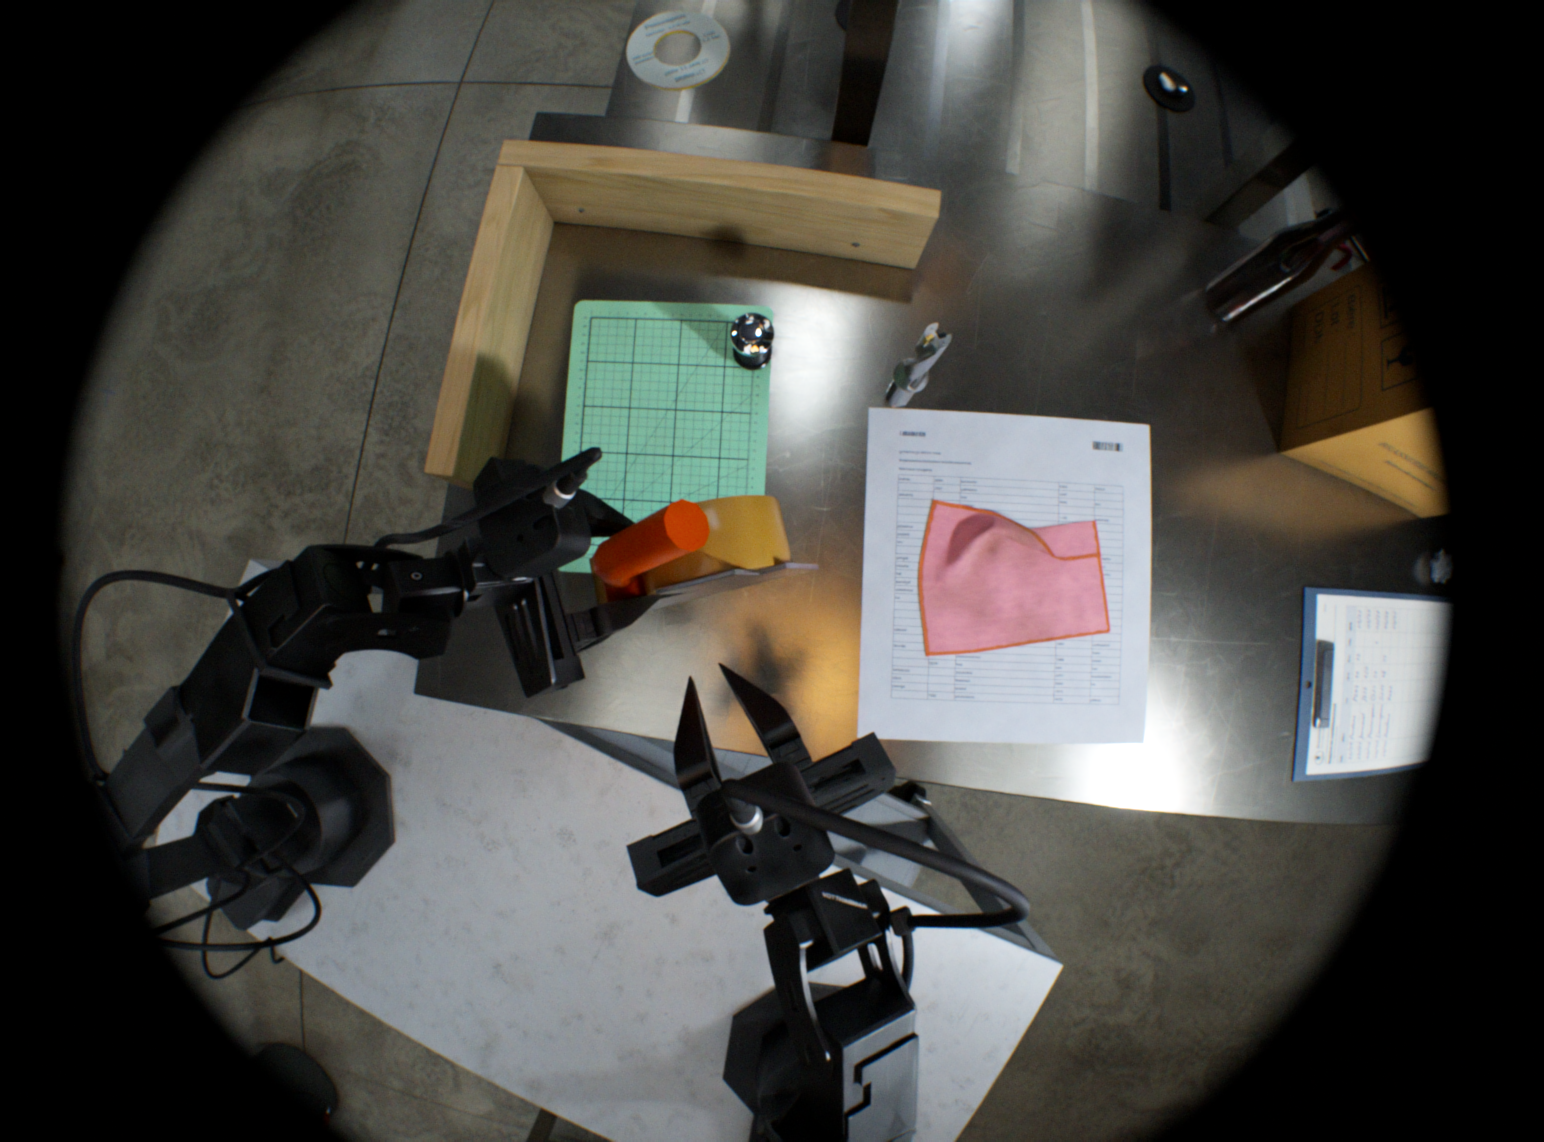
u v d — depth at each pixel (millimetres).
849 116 695
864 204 556
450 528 301
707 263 657
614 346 652
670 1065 694
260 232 1503
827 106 850
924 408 647
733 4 860
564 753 713
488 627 644
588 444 648
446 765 714
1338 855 1387
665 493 645
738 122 850
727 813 235
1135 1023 1380
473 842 710
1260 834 1396
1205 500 638
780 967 277
